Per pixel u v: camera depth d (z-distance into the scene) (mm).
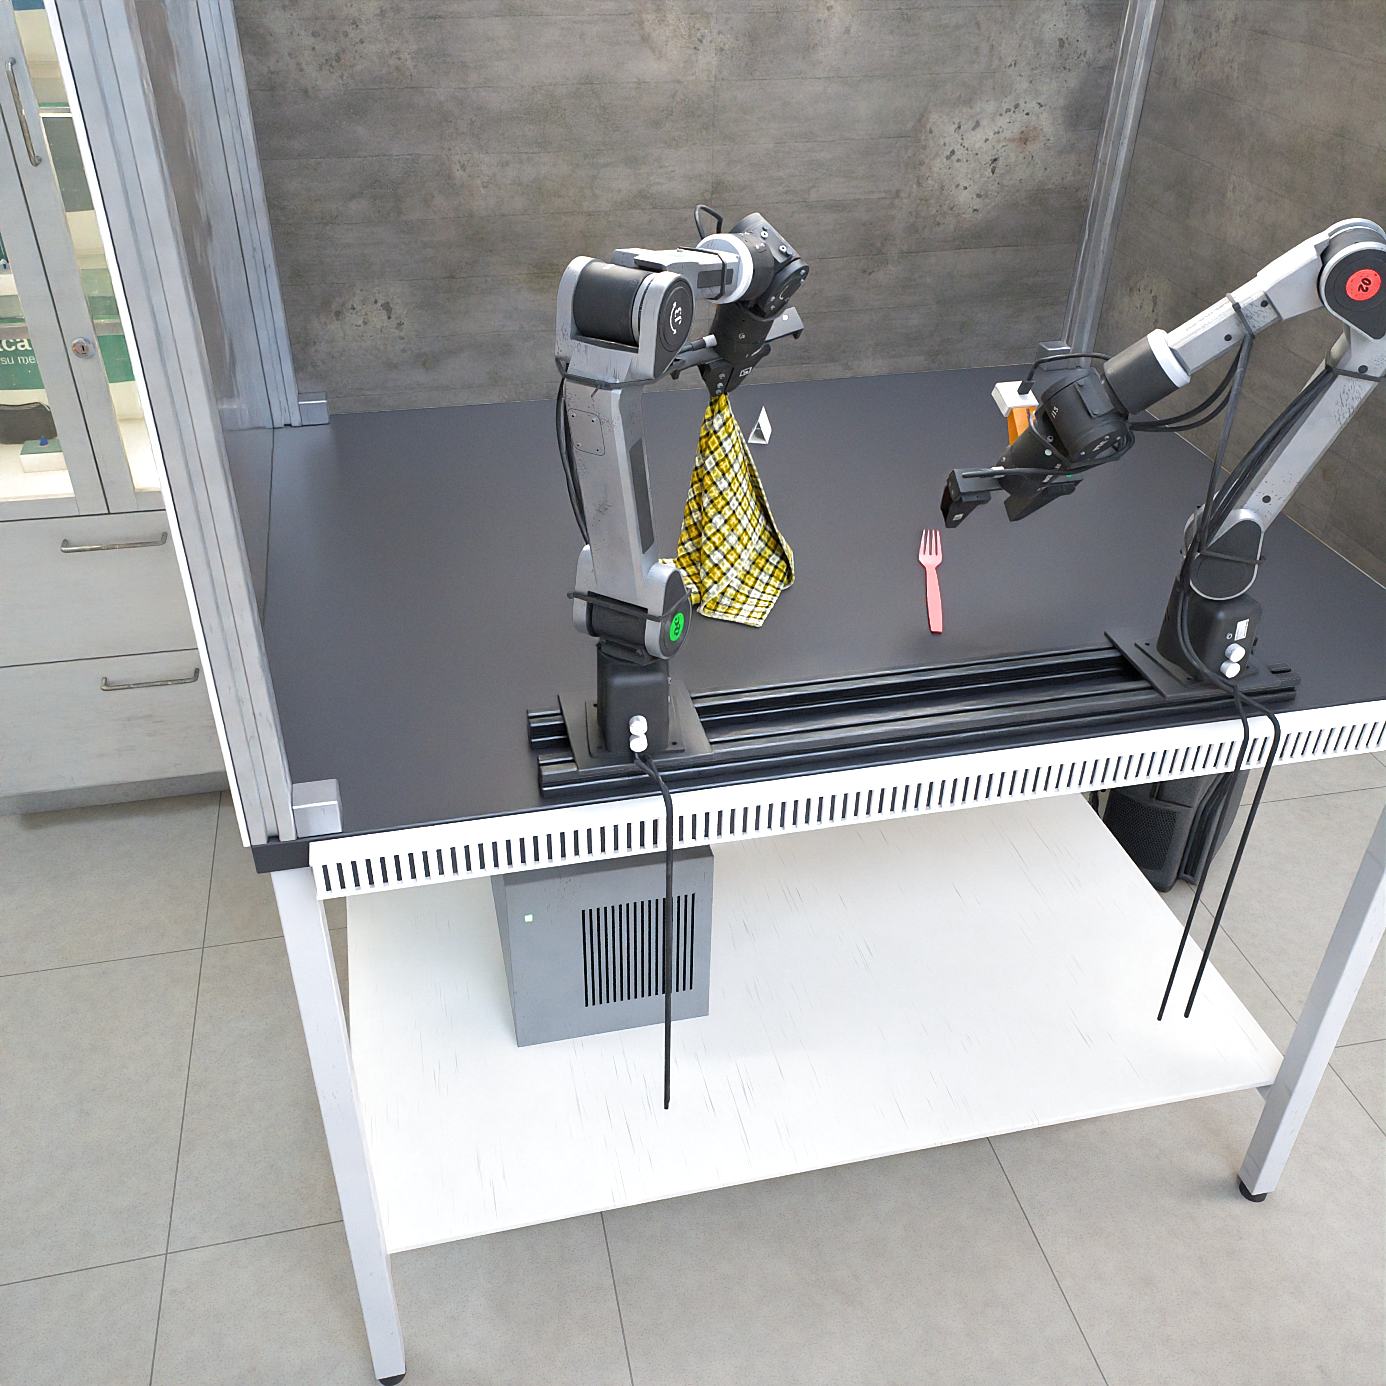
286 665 1428
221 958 2329
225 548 1024
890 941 2063
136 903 2440
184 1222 1908
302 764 1285
